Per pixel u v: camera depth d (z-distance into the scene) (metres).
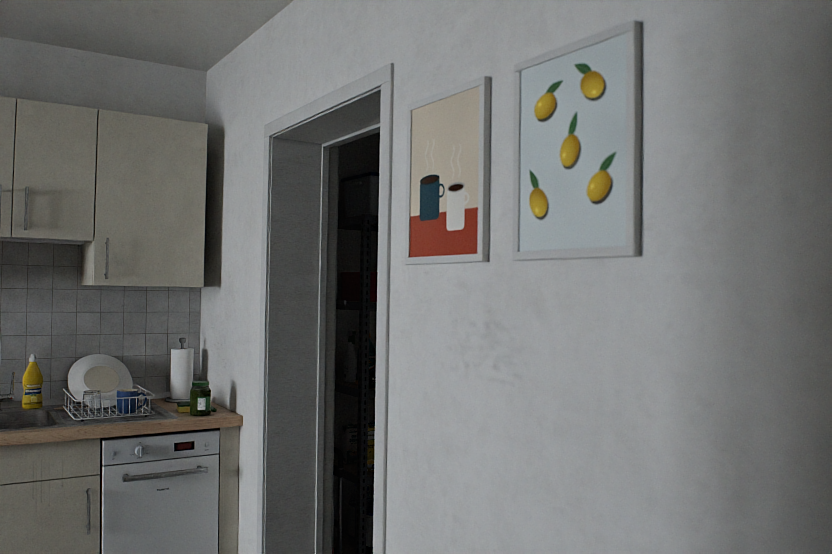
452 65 1.724
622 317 1.272
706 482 1.119
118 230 2.878
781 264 1.026
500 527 1.534
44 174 2.724
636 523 1.231
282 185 2.704
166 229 2.986
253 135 2.851
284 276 2.707
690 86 1.162
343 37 2.212
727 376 1.095
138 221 2.922
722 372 1.102
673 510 1.169
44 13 2.671
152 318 3.260
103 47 3.065
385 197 1.950
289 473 2.711
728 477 1.087
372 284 3.511
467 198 1.636
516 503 1.493
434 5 1.795
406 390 1.860
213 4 2.590
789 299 1.015
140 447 2.638
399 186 1.914
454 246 1.674
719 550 1.095
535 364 1.457
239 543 2.882
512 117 1.535
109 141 2.859
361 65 2.109
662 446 1.192
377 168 3.948
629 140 1.242
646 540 1.212
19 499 2.447
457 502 1.664
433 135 1.757
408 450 1.845
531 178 1.458
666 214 1.198
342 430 3.703
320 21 2.356
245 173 2.916
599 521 1.302
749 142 1.072
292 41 2.548
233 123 3.060
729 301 1.095
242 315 2.903
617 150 1.270
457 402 1.675
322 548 2.786
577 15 1.379
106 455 2.597
